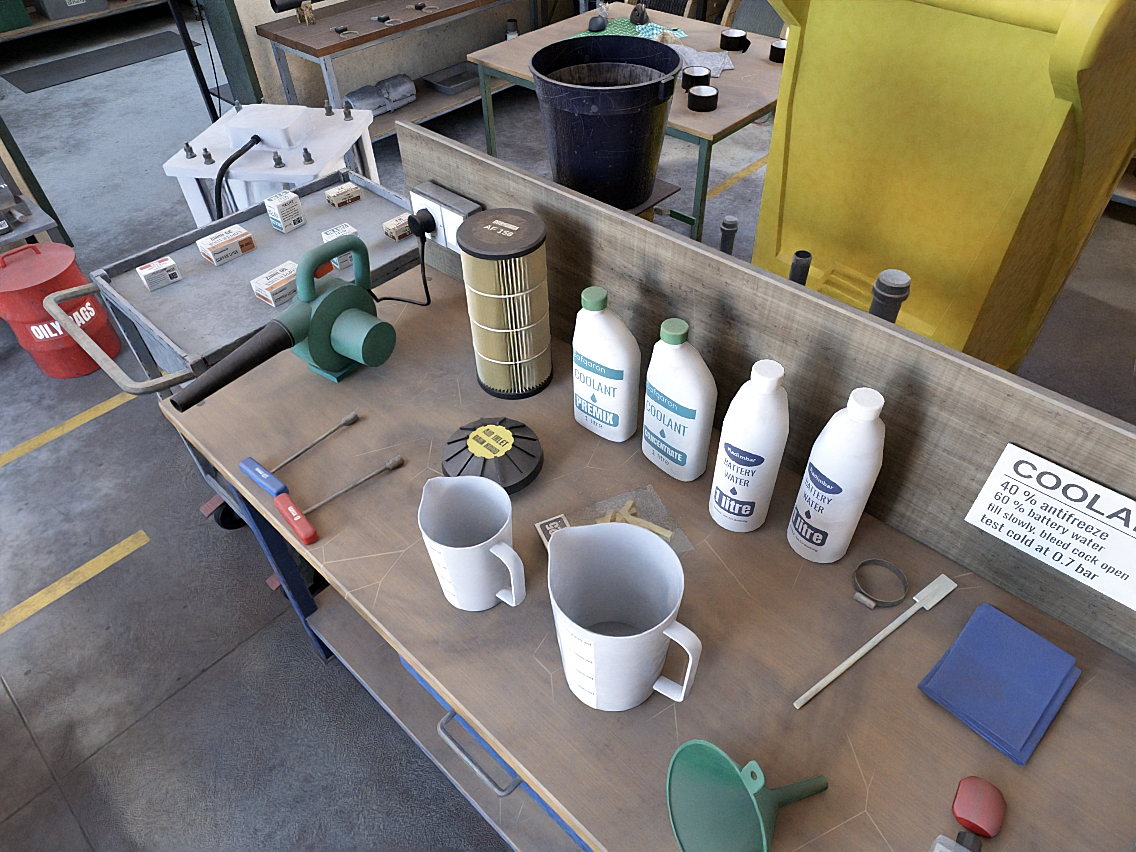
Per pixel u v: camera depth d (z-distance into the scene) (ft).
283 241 5.560
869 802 2.538
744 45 8.697
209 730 5.628
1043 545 2.832
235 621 6.300
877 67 6.162
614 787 2.594
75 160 12.991
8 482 7.520
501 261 3.490
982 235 6.151
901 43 5.917
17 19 16.377
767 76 8.123
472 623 3.073
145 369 5.711
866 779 2.592
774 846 2.449
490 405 4.029
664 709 2.790
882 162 6.536
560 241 3.918
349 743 5.530
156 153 13.115
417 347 4.411
